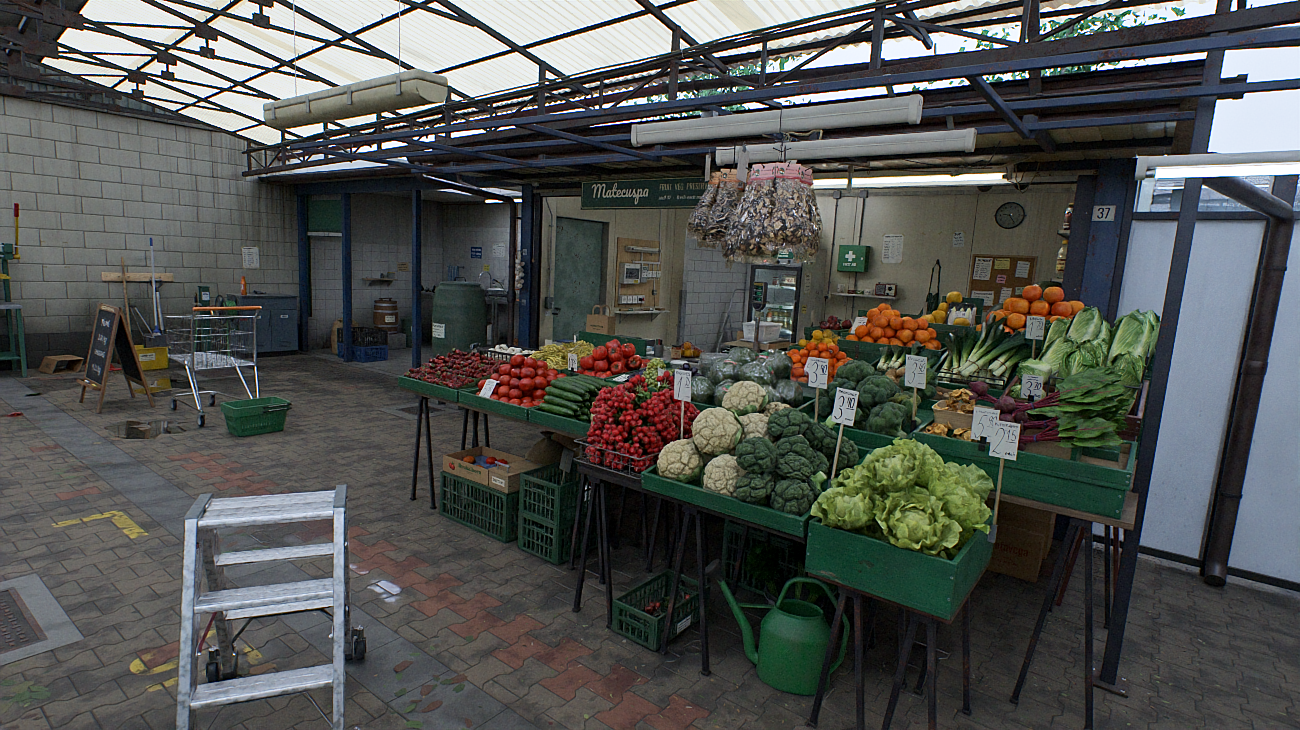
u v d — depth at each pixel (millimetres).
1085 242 3967
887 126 3527
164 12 5334
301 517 2050
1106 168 3849
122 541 3471
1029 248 6287
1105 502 2267
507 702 2378
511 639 2770
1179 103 2830
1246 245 3534
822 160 4278
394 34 4880
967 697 2434
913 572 2000
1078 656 2867
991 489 2420
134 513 3830
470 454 4156
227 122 8462
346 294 9116
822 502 2187
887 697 2519
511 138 5354
